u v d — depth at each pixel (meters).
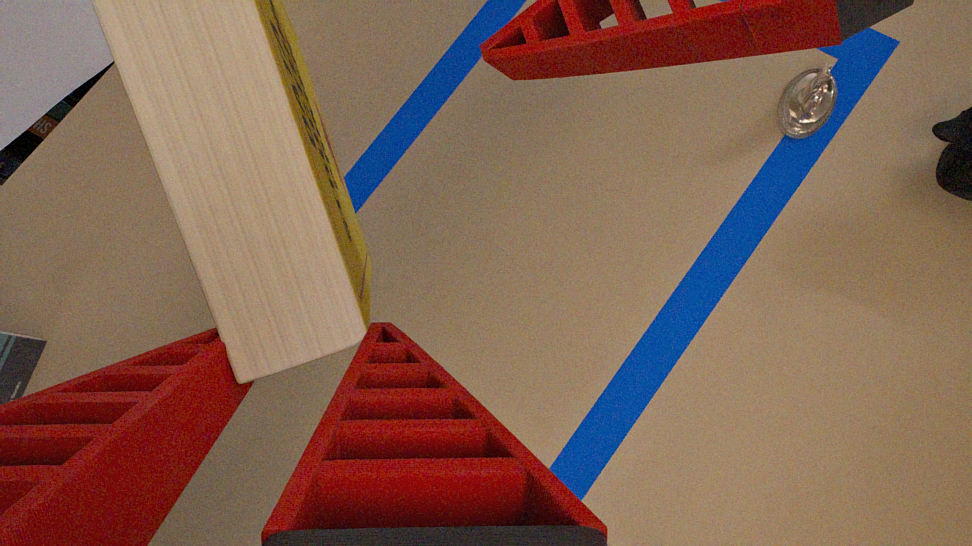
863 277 0.515
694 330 0.523
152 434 0.090
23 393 0.593
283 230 0.115
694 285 0.533
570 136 0.587
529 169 0.584
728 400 0.504
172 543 0.536
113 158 0.654
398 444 0.083
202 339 0.119
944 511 0.463
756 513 0.479
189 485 0.548
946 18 0.566
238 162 0.113
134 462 0.085
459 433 0.083
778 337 0.512
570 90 0.600
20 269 0.632
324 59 0.650
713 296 0.528
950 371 0.488
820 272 0.521
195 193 0.112
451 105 0.614
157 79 0.109
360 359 0.107
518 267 0.559
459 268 0.567
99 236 0.630
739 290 0.526
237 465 0.547
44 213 0.647
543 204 0.572
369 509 0.074
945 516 0.462
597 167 0.575
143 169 0.645
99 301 0.610
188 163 0.111
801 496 0.478
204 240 0.113
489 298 0.555
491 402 0.530
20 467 0.074
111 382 0.102
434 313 0.559
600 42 0.126
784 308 0.517
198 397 0.104
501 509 0.074
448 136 0.605
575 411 0.519
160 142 0.110
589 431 0.512
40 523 0.067
